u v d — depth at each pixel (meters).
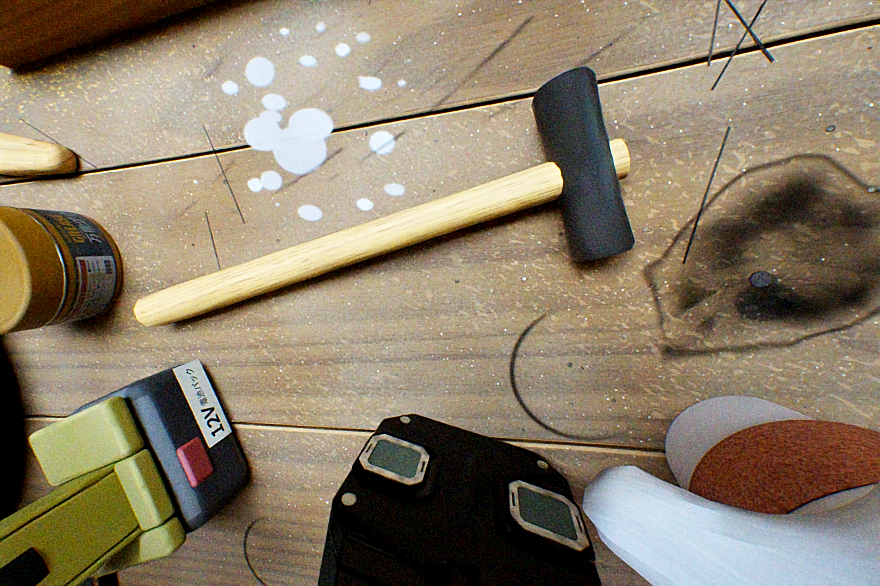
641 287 0.173
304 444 0.238
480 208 0.165
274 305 0.228
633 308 0.176
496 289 0.191
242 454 0.253
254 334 0.236
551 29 0.167
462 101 0.182
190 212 0.234
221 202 0.227
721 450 0.135
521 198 0.160
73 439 0.196
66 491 0.176
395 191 0.197
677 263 0.168
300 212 0.213
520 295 0.189
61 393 0.290
